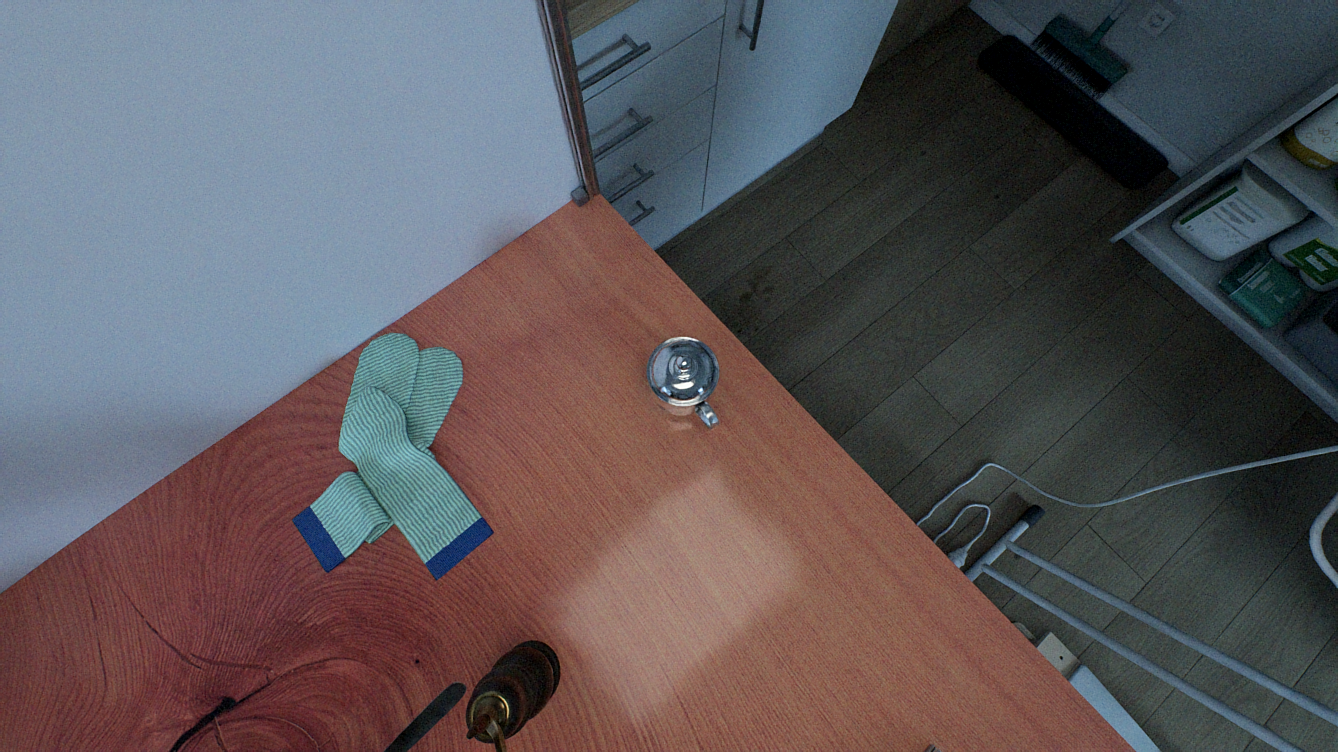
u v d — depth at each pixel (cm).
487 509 65.1
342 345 68.7
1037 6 177.5
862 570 64.1
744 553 64.3
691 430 68.6
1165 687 130.4
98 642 59.9
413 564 63.0
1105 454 146.9
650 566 63.6
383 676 59.6
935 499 142.1
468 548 63.2
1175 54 157.3
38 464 52.3
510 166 64.9
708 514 65.5
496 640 60.9
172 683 58.9
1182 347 156.7
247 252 50.5
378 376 69.2
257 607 61.3
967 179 172.2
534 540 64.1
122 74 35.2
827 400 149.5
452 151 57.5
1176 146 170.3
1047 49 178.8
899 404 149.7
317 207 51.9
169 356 53.3
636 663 60.5
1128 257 165.0
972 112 180.0
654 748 58.2
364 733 57.9
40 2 30.2
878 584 63.7
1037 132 178.1
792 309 157.5
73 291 43.0
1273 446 148.7
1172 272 161.6
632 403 69.5
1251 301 150.7
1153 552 139.6
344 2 40.8
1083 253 165.1
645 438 68.1
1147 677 130.9
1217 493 144.5
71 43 32.5
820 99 143.0
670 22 86.9
